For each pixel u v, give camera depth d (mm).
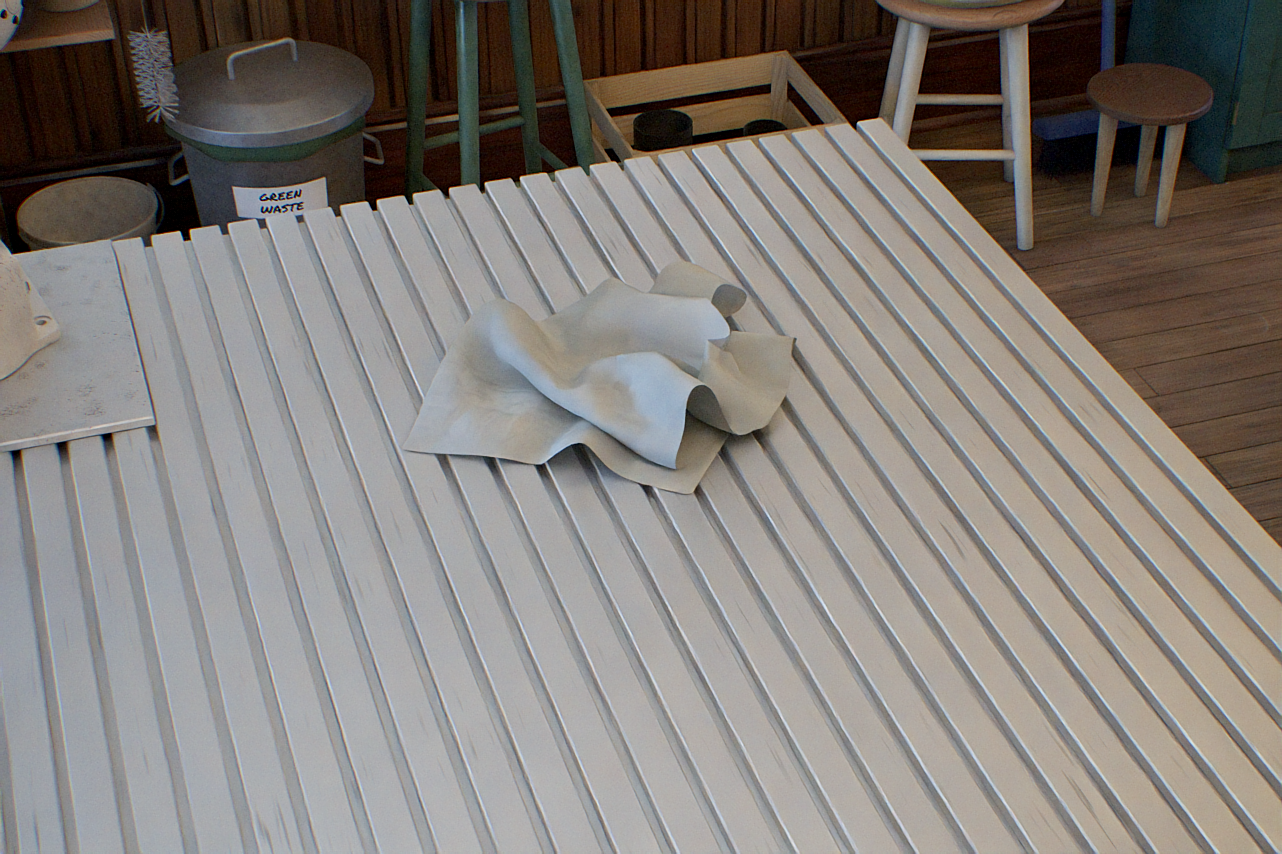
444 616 1508
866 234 1952
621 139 3461
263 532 1590
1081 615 1522
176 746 1419
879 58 3884
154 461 1669
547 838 1346
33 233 3411
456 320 1834
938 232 1952
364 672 1460
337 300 1868
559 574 1546
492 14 3600
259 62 3266
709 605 1534
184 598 1527
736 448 1674
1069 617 1502
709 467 1653
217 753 1396
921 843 1324
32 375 1751
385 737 1407
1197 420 3205
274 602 1523
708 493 1626
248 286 1887
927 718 1417
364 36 3550
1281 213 3721
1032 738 1401
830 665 1462
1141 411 1711
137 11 3404
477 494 1627
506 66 3665
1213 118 3770
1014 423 1699
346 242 1970
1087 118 3777
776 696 1436
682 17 3730
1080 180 3828
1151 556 1558
